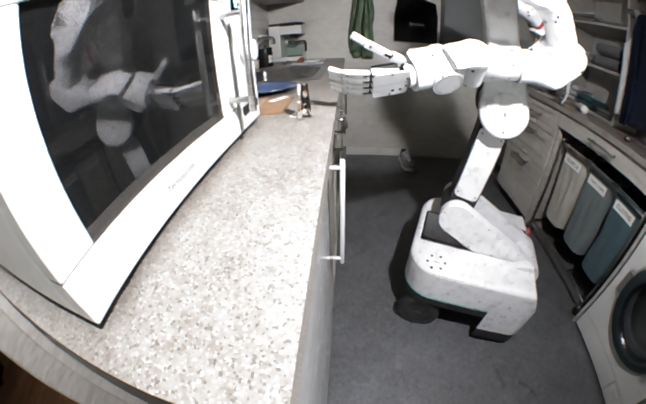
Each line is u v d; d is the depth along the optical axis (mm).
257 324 167
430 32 1718
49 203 100
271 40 1090
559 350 798
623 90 661
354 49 1788
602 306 707
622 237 668
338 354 974
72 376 318
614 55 690
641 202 699
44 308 142
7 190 66
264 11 1663
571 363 720
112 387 451
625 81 630
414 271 928
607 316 658
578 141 1069
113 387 454
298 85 492
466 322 1041
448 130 2266
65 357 327
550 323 931
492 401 708
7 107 57
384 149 2431
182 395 118
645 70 486
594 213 883
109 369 119
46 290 127
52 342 302
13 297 137
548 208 1303
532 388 698
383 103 2180
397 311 1133
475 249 904
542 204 1400
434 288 884
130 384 115
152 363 132
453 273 836
